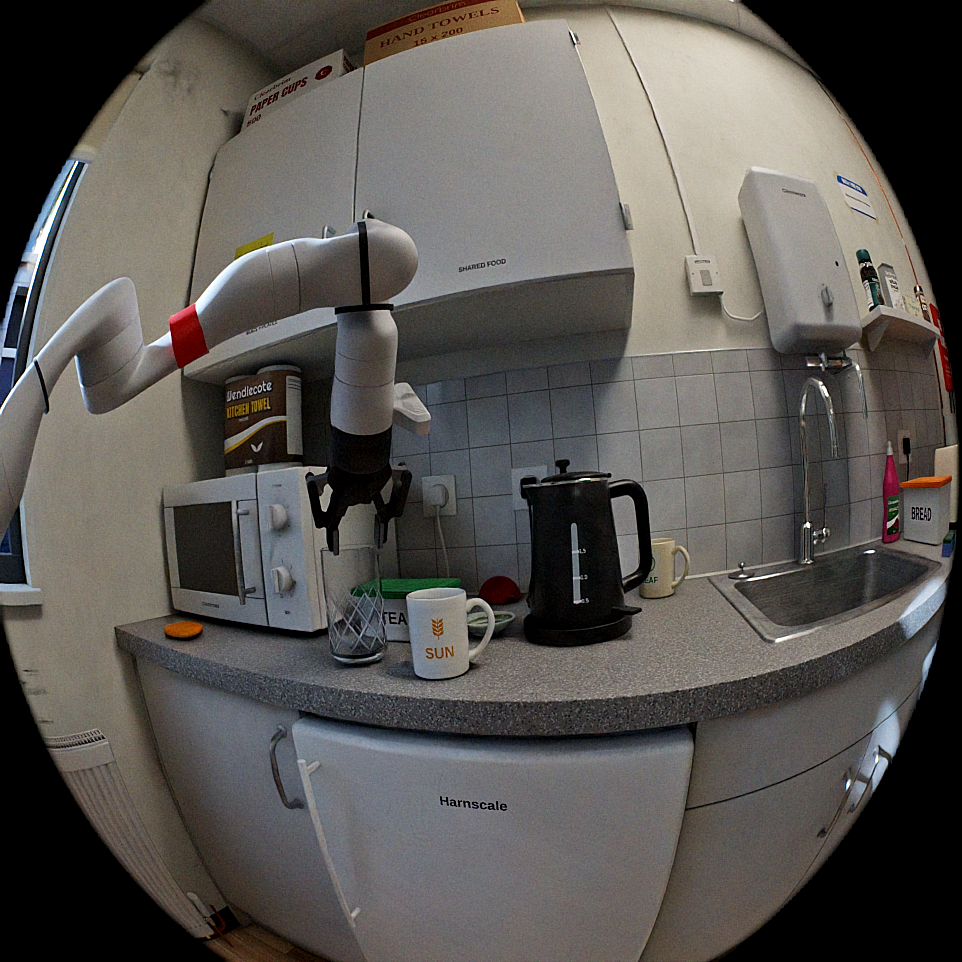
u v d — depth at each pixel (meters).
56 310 0.590
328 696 0.589
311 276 0.430
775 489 0.966
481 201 0.834
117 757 0.648
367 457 0.559
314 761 0.598
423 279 0.862
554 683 0.559
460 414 1.187
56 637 0.561
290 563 0.825
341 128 0.934
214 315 0.395
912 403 0.793
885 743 0.357
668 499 1.046
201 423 1.141
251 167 1.017
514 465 1.148
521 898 0.508
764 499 0.975
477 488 1.172
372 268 0.448
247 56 1.101
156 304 0.952
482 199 0.833
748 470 0.989
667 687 0.482
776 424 0.967
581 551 0.714
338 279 0.443
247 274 0.399
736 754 0.474
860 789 0.364
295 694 0.605
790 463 0.954
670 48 1.017
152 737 0.791
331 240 0.431
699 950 0.430
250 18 0.895
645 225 1.071
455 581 0.856
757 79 0.921
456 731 0.539
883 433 0.849
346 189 0.920
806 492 0.878
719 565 1.006
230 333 0.416
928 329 0.599
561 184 0.792
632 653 0.620
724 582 0.907
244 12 0.835
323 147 0.946
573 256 0.786
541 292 0.860
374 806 0.571
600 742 0.517
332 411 0.549
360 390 0.522
